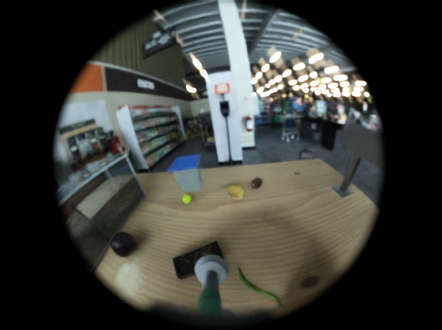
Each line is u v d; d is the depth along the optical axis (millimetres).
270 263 143
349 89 1896
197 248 196
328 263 94
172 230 242
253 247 183
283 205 265
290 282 98
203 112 7589
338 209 186
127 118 1901
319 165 396
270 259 151
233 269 148
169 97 4395
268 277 120
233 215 271
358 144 137
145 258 164
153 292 98
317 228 172
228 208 296
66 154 727
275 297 82
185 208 314
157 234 229
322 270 90
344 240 112
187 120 6738
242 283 120
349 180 200
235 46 1711
